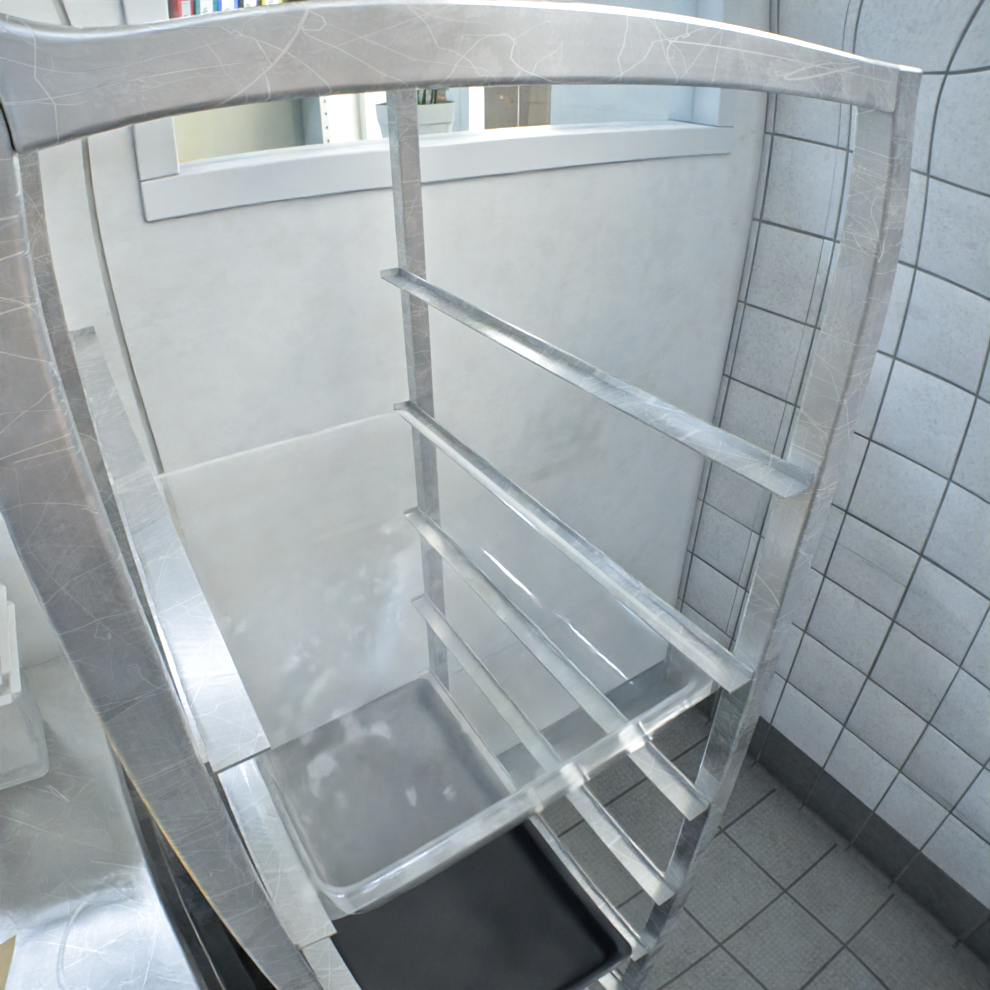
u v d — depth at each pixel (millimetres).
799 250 1144
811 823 1502
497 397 1072
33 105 122
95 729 739
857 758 1361
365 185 799
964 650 1082
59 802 651
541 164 914
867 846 1381
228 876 273
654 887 691
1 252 133
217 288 768
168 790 233
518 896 879
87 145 621
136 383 772
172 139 662
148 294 730
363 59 158
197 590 330
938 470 1049
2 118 121
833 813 1459
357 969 791
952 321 950
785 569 439
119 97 132
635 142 980
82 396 640
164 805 235
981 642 1047
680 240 1131
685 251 1150
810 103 1018
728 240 1195
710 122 1057
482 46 172
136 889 579
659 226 1091
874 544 1196
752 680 497
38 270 563
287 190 754
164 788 232
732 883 1395
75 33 120
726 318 1294
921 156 886
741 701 514
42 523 168
